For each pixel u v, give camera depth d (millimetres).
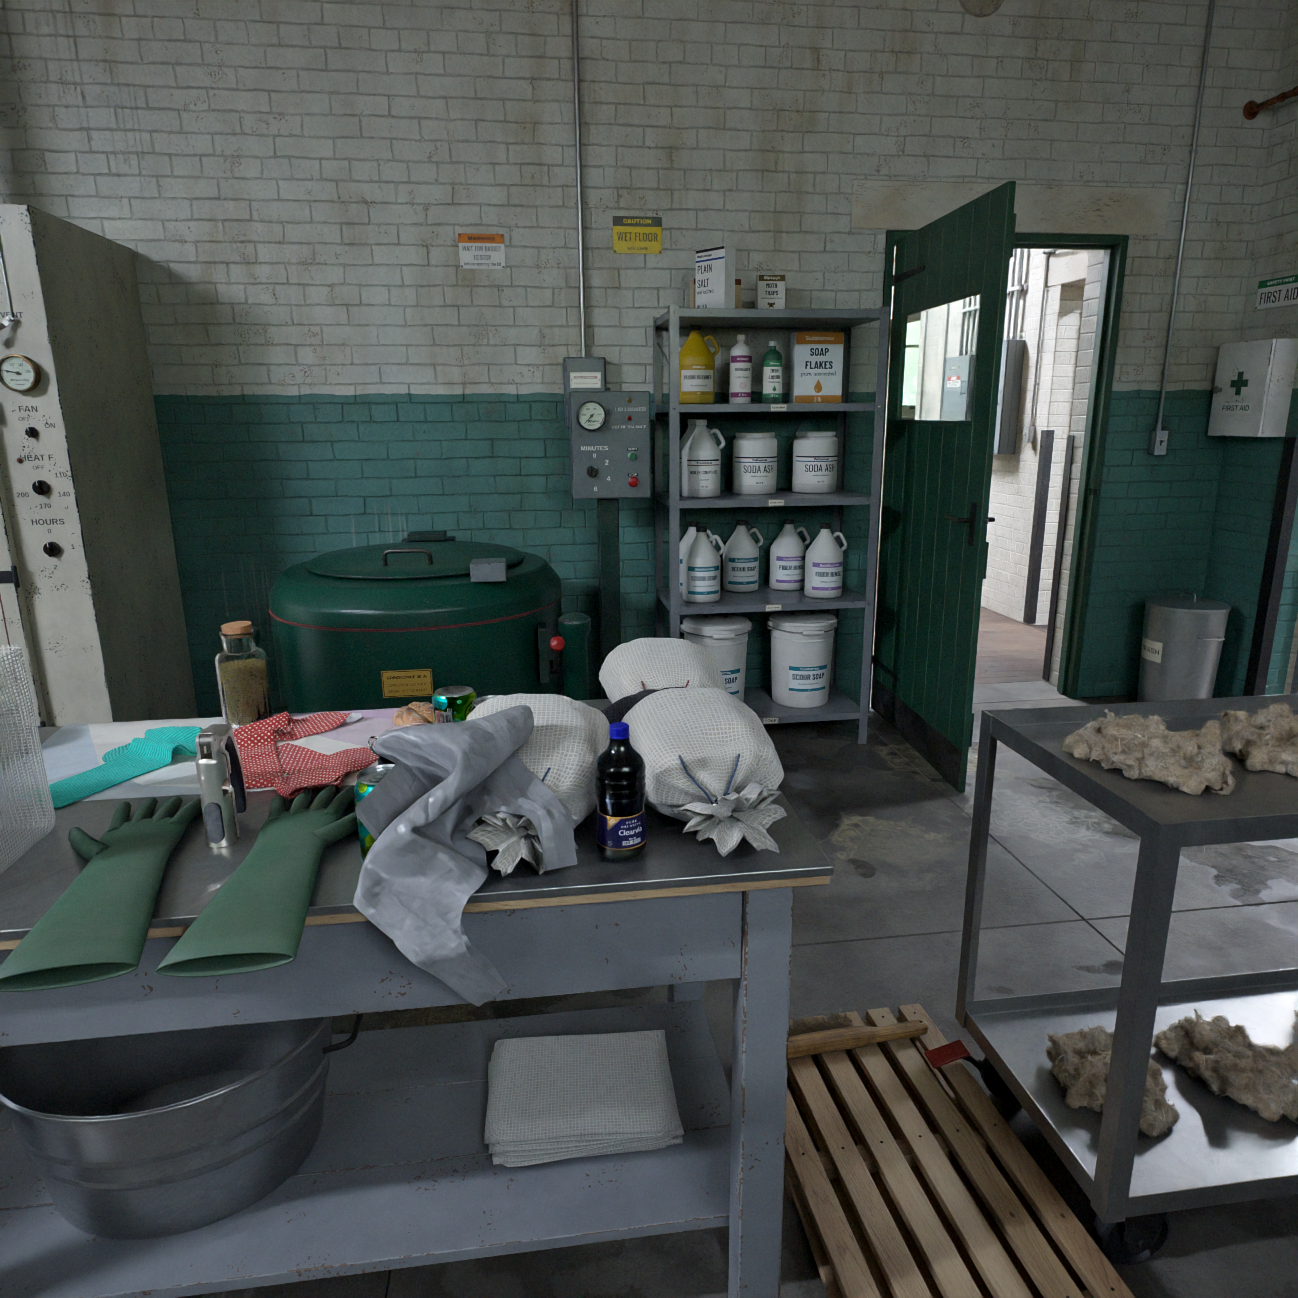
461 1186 1368
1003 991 2206
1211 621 3987
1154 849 1246
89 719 3071
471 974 1021
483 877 1040
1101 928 2471
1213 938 2420
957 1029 2071
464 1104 1531
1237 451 4163
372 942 1075
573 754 1142
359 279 3553
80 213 3366
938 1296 1399
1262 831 1262
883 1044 1957
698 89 3556
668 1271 1492
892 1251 1424
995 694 4521
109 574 3103
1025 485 5935
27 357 2767
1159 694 4148
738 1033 1193
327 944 1067
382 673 2734
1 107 3252
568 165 3557
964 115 3718
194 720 1602
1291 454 3865
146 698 3357
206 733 1119
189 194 3400
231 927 920
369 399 3666
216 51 3301
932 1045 1886
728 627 3737
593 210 3610
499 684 2885
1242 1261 1502
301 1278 1239
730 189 3662
